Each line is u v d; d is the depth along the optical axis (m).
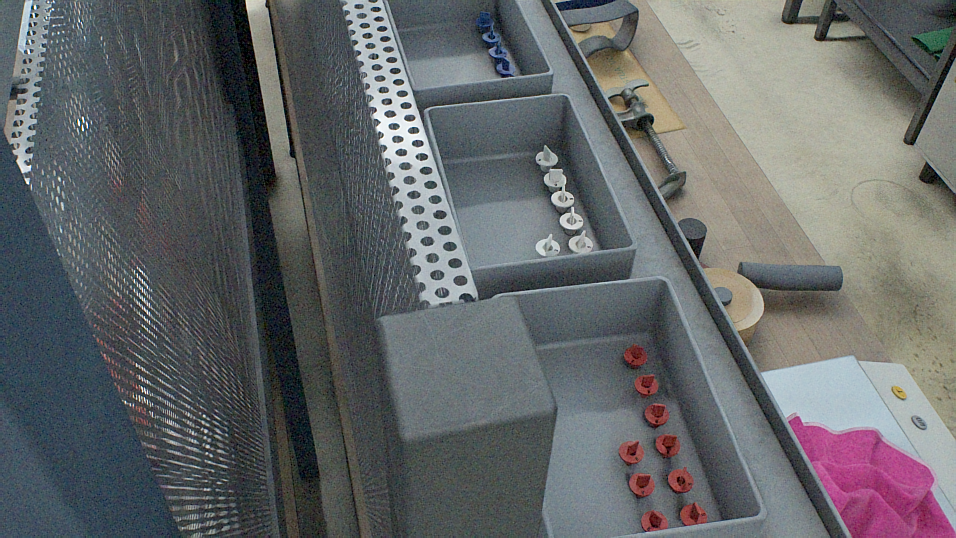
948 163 2.512
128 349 0.325
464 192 0.620
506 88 0.634
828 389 0.974
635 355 0.515
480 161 0.642
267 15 3.180
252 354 0.926
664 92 1.451
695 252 1.171
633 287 0.508
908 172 2.702
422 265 0.191
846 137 2.806
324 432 2.044
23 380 0.123
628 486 0.472
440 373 0.173
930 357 2.233
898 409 0.989
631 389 0.513
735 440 0.437
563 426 0.495
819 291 1.171
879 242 2.499
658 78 1.476
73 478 0.139
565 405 0.505
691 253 0.574
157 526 0.195
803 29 3.210
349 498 1.935
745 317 1.069
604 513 0.461
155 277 0.408
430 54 0.729
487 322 0.181
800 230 1.246
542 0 0.792
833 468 0.856
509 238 0.591
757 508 0.415
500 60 0.717
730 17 3.250
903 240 2.507
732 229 1.244
